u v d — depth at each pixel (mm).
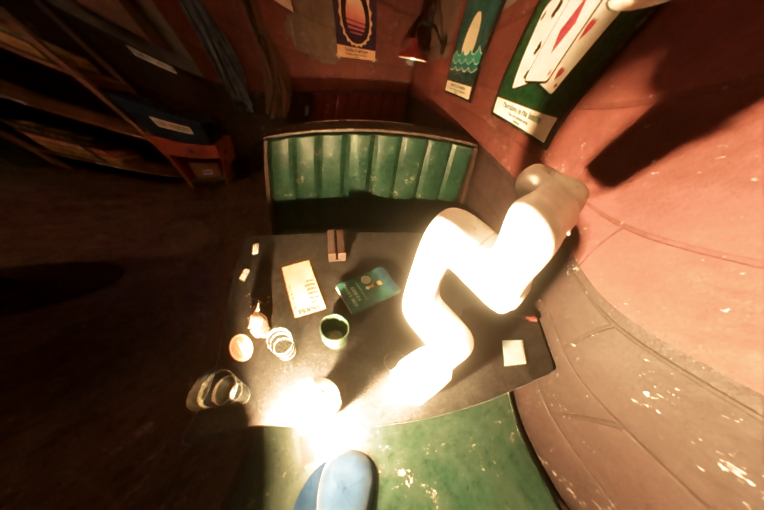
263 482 571
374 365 633
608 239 502
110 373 1053
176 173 2241
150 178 2311
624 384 495
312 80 2024
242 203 2181
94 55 1856
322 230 1392
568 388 608
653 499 515
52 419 972
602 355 522
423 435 728
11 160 2040
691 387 434
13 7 1807
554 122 618
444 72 1395
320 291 768
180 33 1761
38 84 2021
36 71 1975
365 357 646
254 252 818
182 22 1732
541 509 631
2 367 1090
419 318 451
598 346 529
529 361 675
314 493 553
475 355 686
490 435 728
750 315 391
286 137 966
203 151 1998
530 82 697
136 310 1256
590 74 545
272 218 1255
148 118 1811
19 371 1077
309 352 626
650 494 516
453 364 430
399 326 727
